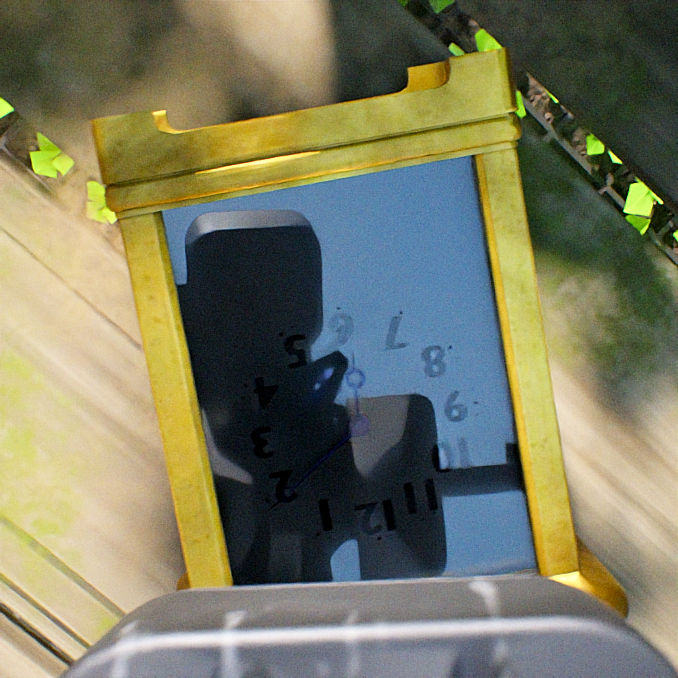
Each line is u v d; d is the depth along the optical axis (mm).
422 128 318
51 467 405
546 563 336
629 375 415
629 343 413
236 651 101
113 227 862
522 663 101
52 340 399
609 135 403
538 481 333
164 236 320
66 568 411
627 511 423
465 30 858
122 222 317
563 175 403
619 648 101
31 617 953
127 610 415
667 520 424
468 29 858
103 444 405
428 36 393
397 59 393
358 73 393
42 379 400
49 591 412
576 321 411
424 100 317
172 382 323
